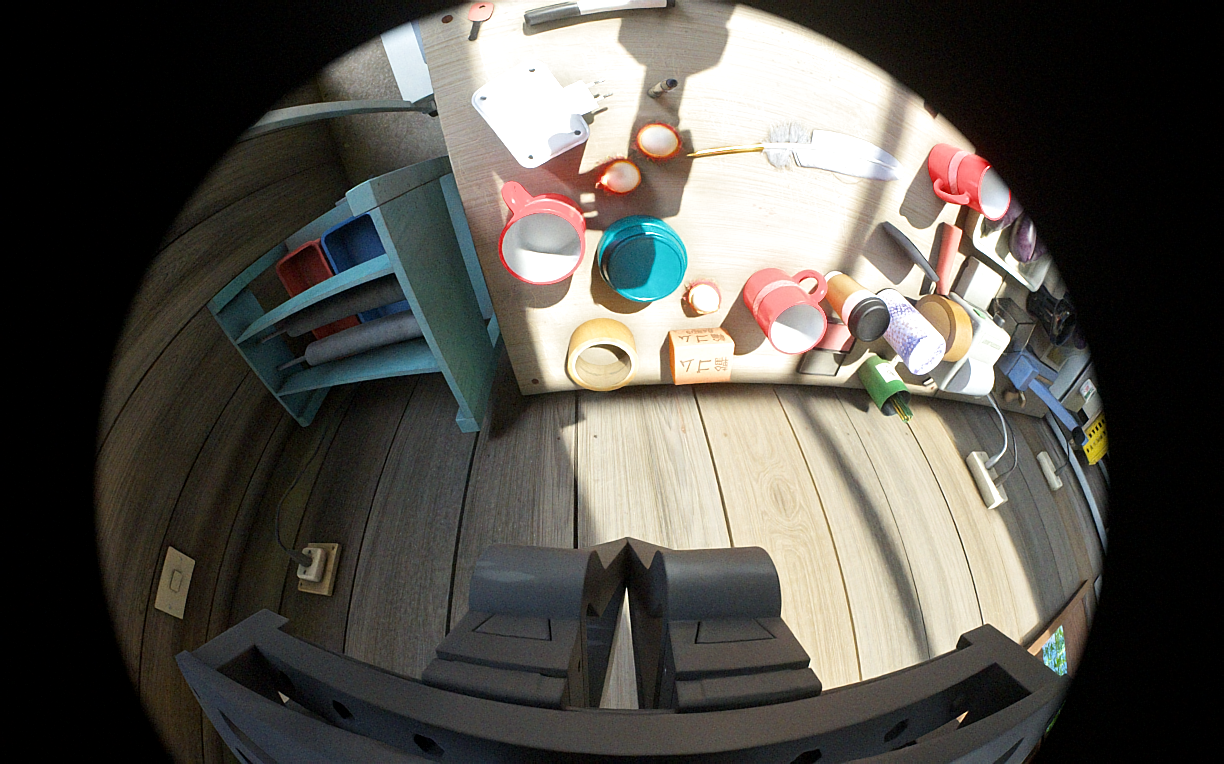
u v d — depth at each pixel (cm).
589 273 36.0
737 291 37.5
